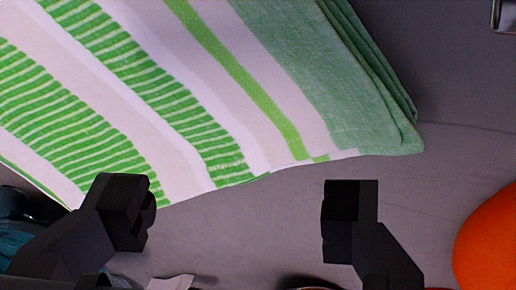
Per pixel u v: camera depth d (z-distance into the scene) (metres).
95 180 0.168
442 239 0.346
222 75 0.248
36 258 0.145
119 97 0.274
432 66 0.232
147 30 0.233
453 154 0.277
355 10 0.217
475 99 0.243
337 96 0.238
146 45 0.240
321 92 0.240
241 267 0.440
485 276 0.327
